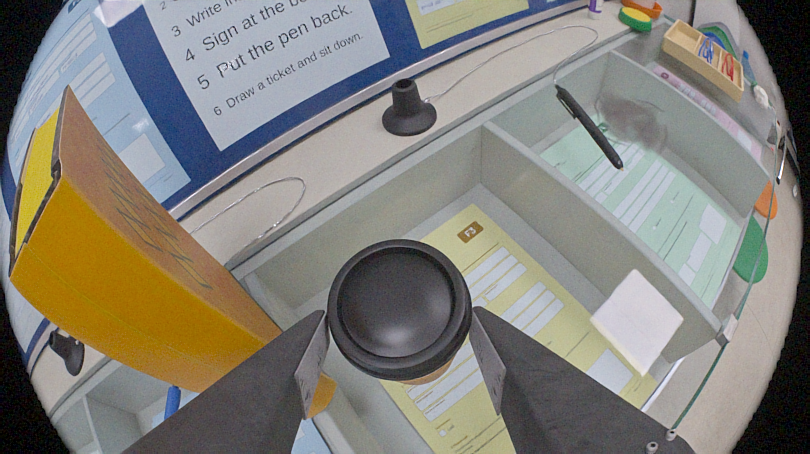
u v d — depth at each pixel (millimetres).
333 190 334
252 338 136
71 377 246
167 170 318
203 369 113
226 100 322
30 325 245
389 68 398
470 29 426
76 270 60
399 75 398
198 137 323
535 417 78
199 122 317
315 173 351
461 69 420
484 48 445
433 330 139
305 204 330
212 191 346
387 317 142
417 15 382
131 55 246
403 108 349
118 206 93
